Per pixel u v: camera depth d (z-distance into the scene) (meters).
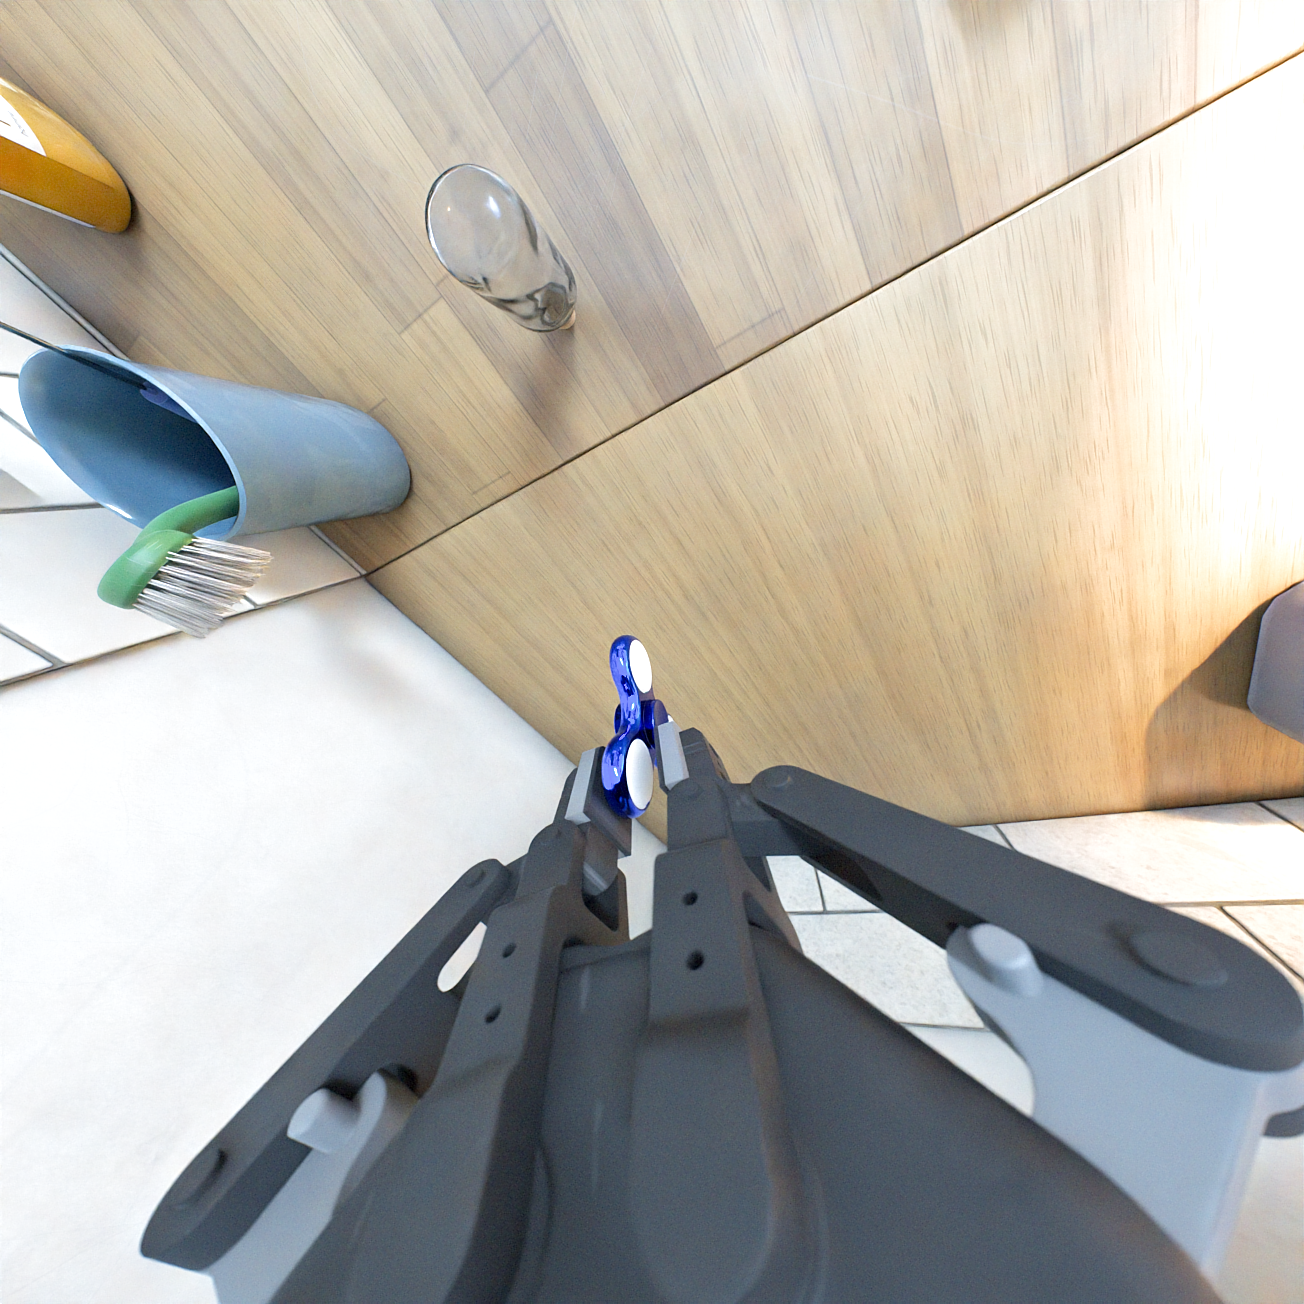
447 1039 0.070
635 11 0.168
